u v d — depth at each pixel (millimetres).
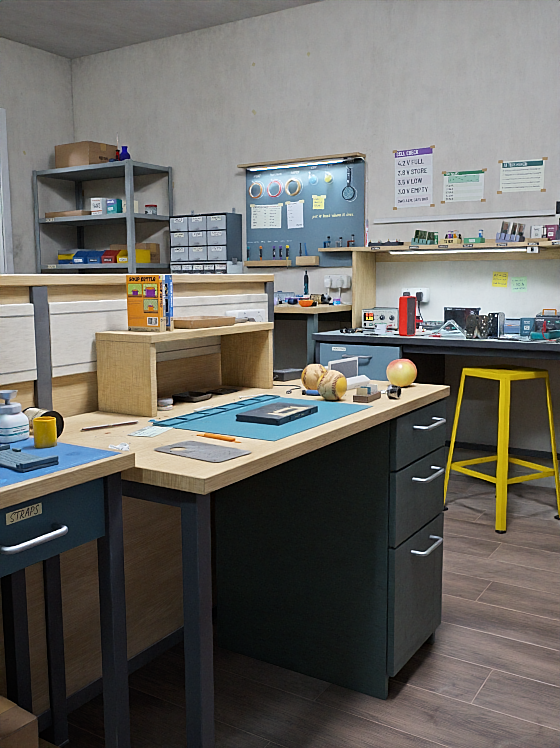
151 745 1683
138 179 4916
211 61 4503
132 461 1162
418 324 3495
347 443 1828
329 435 1459
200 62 4547
